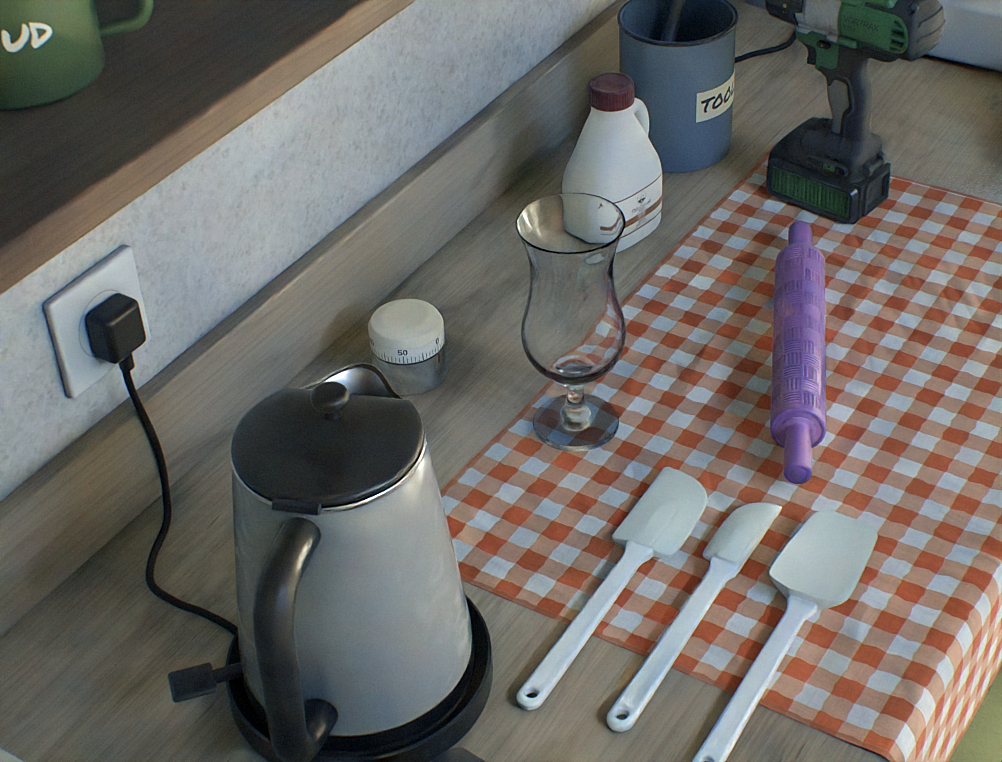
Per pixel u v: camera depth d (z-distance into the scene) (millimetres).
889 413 1395
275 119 1365
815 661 1193
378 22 1004
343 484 1027
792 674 1185
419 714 1129
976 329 1476
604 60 1773
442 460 1376
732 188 1667
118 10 992
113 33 925
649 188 1574
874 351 1458
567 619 1235
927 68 1832
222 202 1340
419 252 1577
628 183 1552
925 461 1348
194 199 1310
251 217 1377
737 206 1641
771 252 1578
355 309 1515
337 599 1059
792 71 1840
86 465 1269
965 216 1609
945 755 1270
